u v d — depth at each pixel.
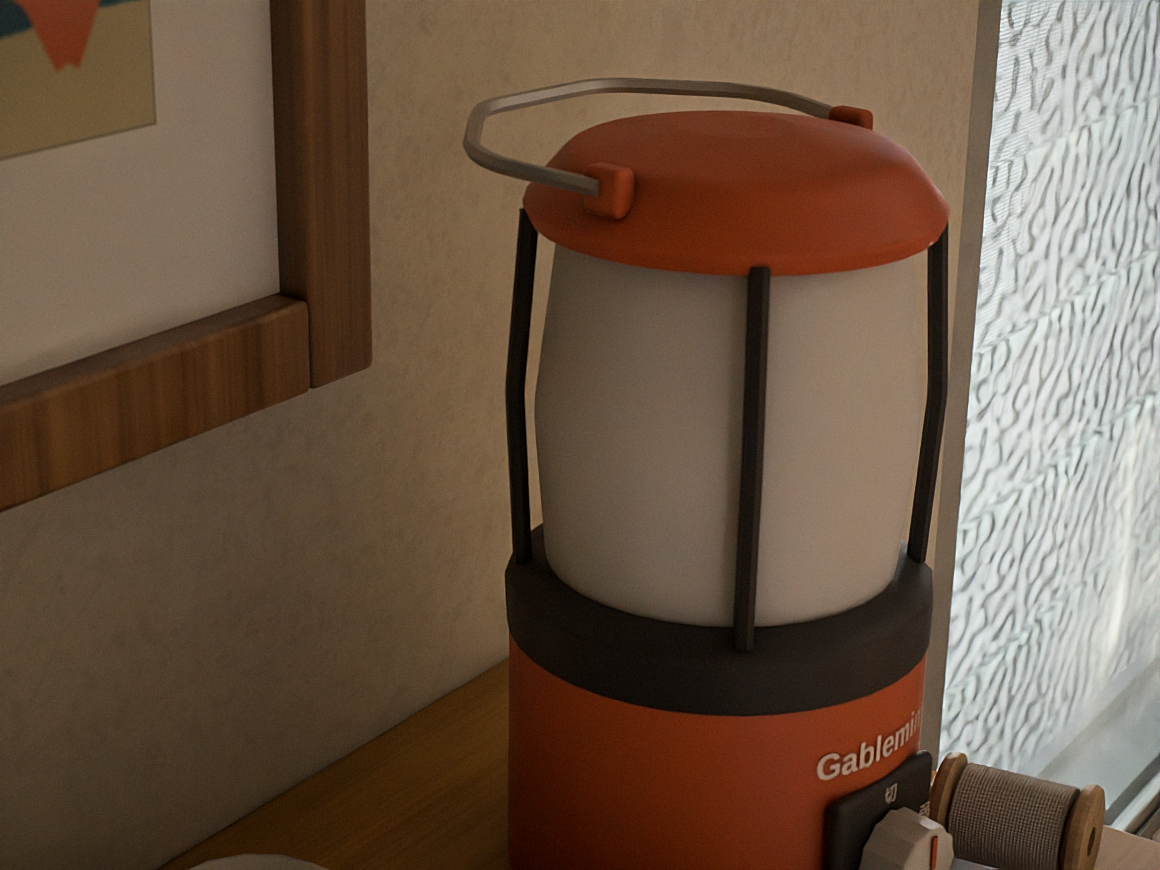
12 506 0.420
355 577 0.549
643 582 0.446
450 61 0.536
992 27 0.809
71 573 0.465
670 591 0.444
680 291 0.424
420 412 0.557
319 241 0.479
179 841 0.514
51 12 0.414
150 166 0.444
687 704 0.443
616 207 0.419
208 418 0.461
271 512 0.516
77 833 0.484
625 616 0.449
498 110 0.473
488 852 0.514
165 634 0.494
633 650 0.443
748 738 0.445
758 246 0.412
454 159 0.546
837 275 0.425
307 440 0.521
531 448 0.604
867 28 0.718
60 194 0.426
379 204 0.525
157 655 0.493
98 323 0.442
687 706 0.443
